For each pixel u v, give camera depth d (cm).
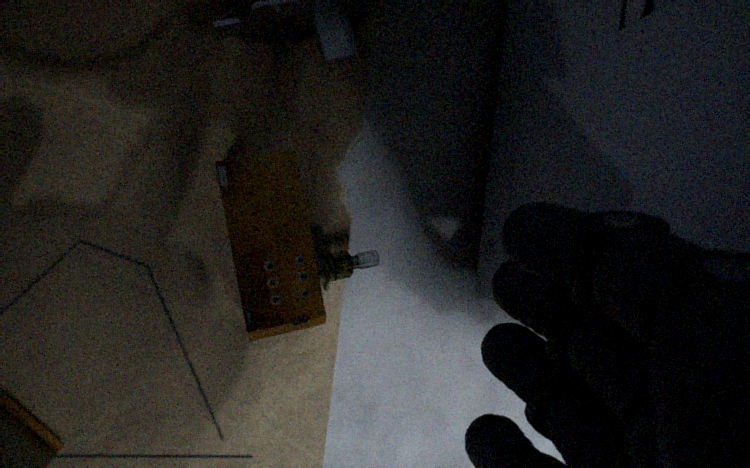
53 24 16.4
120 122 16.9
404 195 19.9
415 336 19.9
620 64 13.5
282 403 18.2
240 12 16.9
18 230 16.0
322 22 17.2
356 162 19.3
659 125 12.0
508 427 12.6
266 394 18.1
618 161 13.1
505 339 12.4
